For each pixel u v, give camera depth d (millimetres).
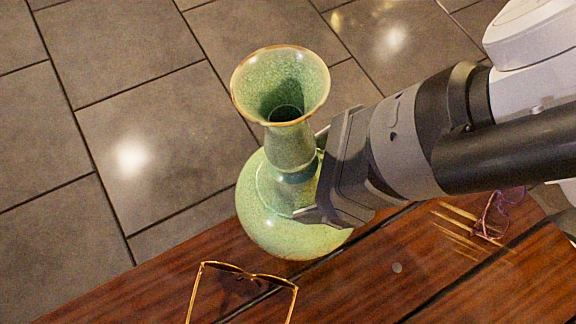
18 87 1466
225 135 1450
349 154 310
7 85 1466
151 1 1697
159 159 1390
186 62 1575
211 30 1654
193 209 1323
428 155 228
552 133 154
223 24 1673
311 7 1754
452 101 213
